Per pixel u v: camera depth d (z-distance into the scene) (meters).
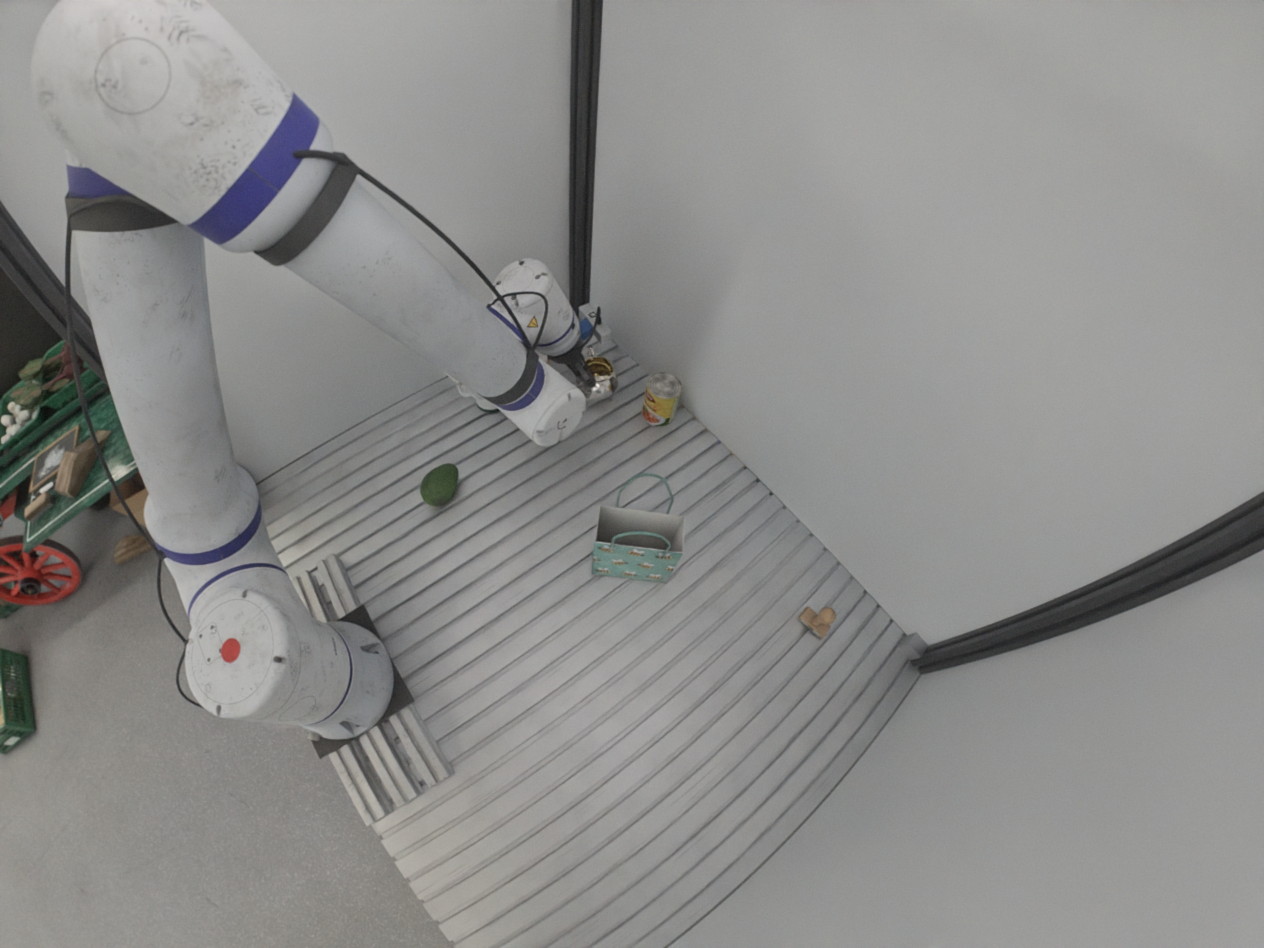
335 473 0.893
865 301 0.536
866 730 0.672
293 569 0.771
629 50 0.574
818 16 0.347
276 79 0.170
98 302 0.226
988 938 0.185
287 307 0.662
